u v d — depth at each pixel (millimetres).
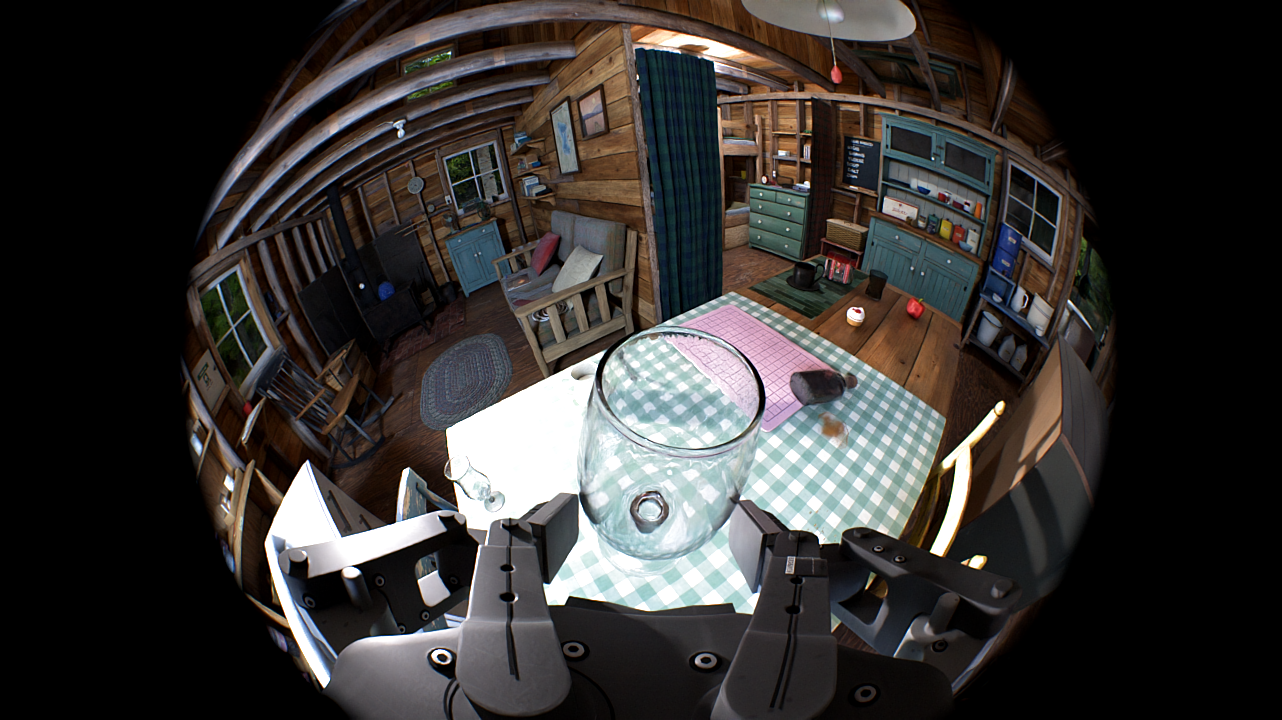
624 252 1775
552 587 367
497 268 2458
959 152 916
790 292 1022
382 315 2243
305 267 1459
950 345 683
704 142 1470
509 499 502
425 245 3060
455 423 1655
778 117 2573
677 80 1138
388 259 2670
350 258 1798
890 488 409
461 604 662
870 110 1616
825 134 2001
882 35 168
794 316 896
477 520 461
